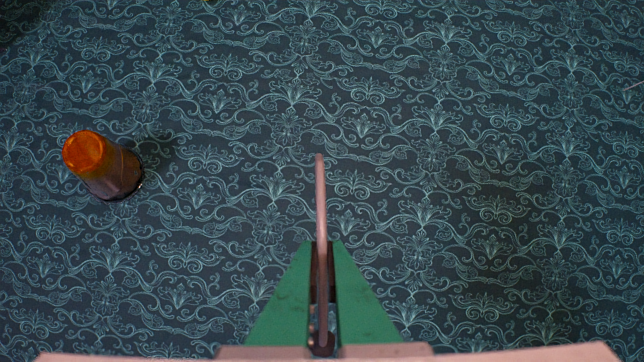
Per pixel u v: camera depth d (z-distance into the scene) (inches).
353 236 24.82
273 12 26.45
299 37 26.28
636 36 27.22
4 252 23.99
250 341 3.78
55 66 25.60
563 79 26.53
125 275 24.11
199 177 24.98
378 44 26.38
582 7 27.31
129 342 23.62
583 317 24.60
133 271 24.15
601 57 26.87
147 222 24.54
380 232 24.90
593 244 25.20
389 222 24.99
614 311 24.70
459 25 26.75
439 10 26.84
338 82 25.98
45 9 26.10
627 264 25.10
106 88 25.50
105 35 25.95
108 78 25.59
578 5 27.32
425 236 24.95
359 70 26.12
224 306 24.08
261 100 25.69
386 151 25.52
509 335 24.34
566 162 25.81
